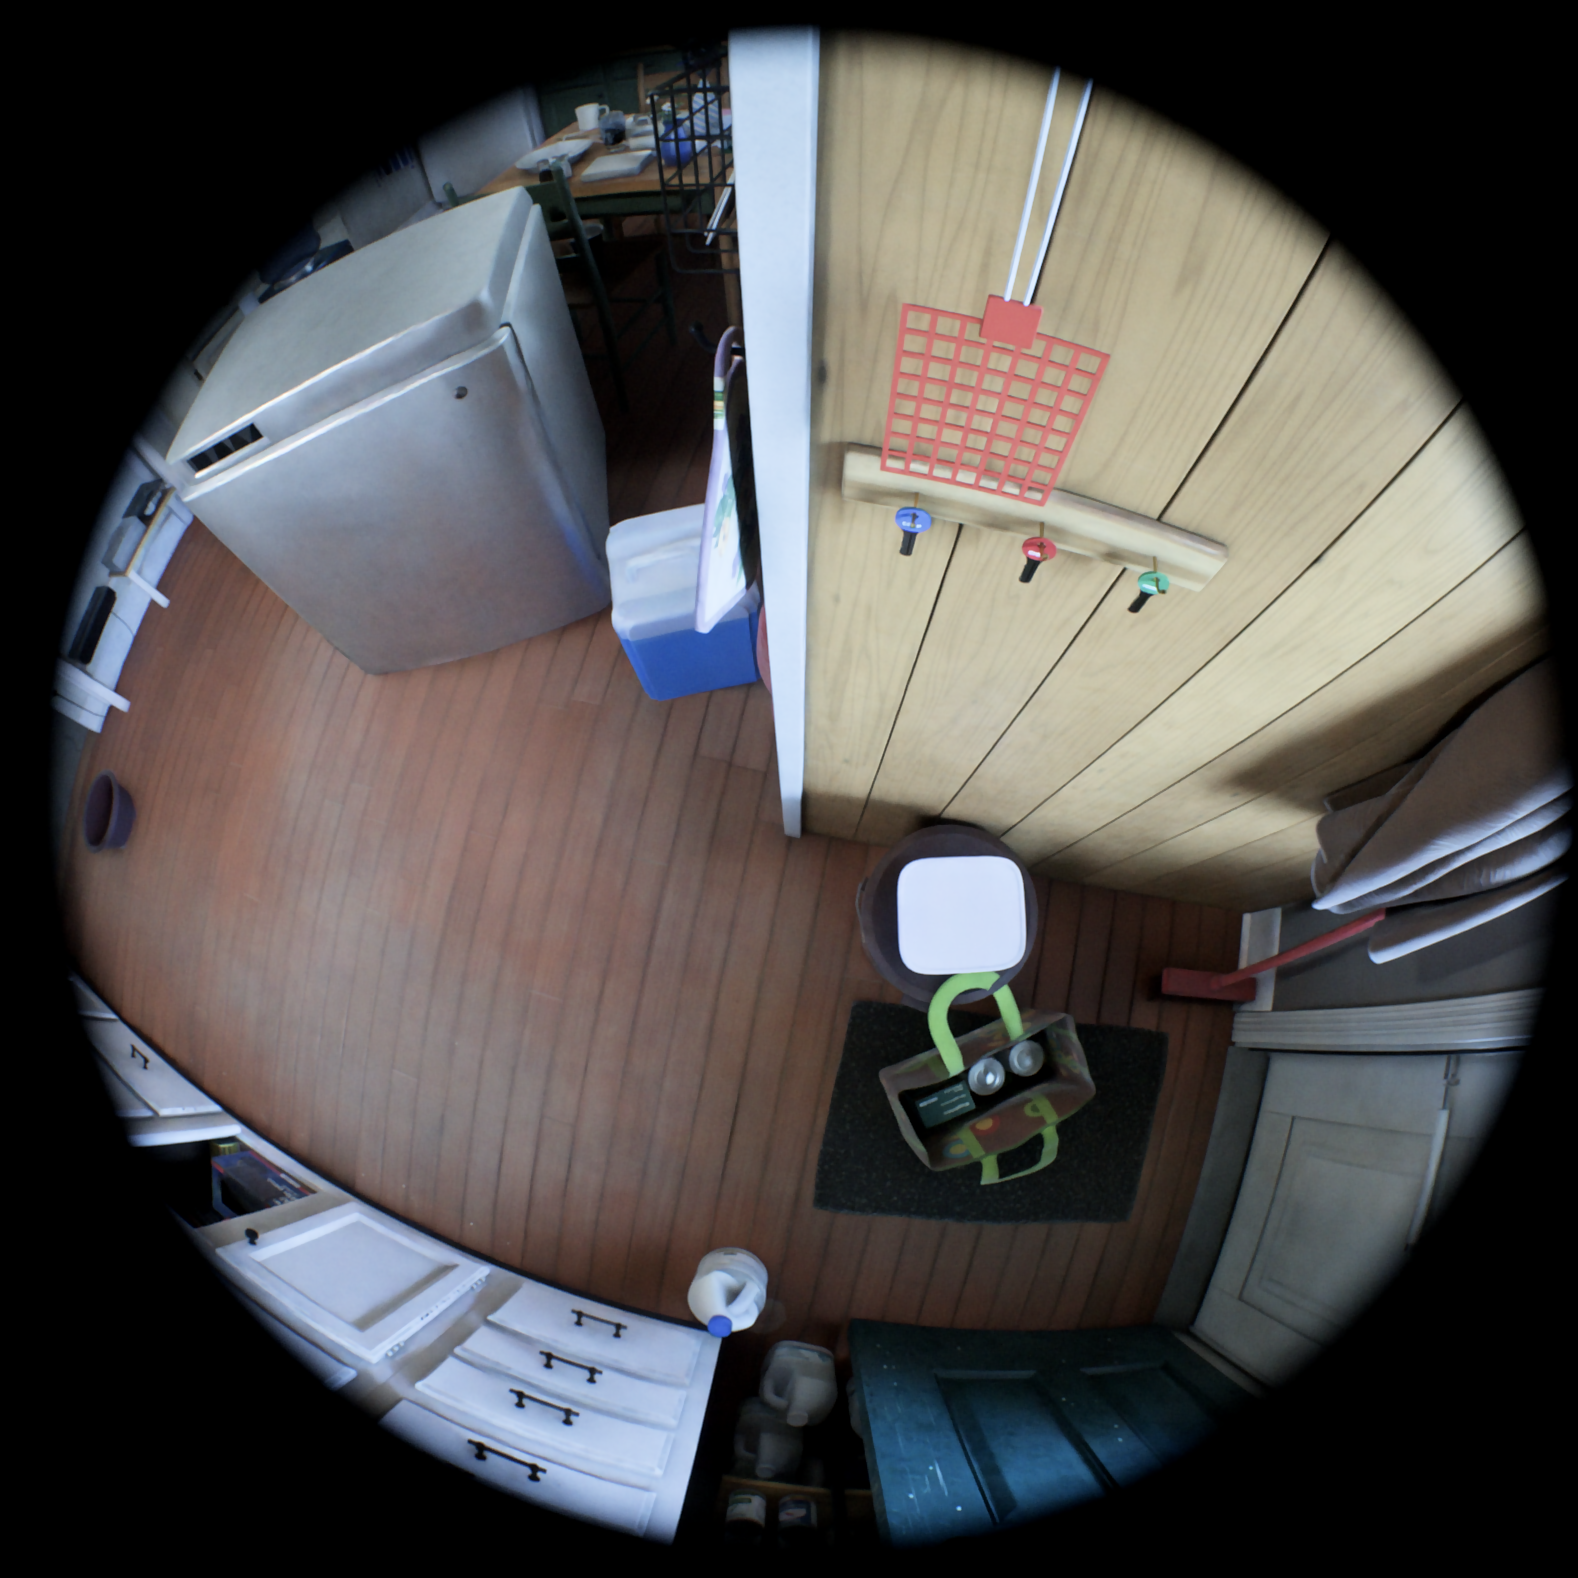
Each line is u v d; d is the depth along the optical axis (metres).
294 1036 1.337
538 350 1.006
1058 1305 1.206
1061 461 0.313
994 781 0.962
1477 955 0.661
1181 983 1.316
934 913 1.026
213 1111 1.079
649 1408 0.722
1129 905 1.473
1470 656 0.366
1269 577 0.405
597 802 1.521
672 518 1.294
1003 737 0.809
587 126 1.354
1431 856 0.469
